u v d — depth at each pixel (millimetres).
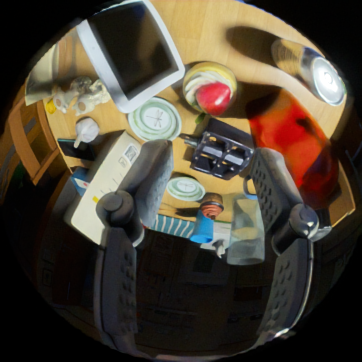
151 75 152
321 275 961
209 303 1844
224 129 258
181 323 1581
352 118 515
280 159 59
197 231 438
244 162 287
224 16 112
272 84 185
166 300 1826
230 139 256
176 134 275
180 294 1915
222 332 1455
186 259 1755
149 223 53
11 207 1770
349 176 973
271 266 1173
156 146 64
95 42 85
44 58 88
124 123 301
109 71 114
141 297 1797
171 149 71
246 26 118
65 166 1838
